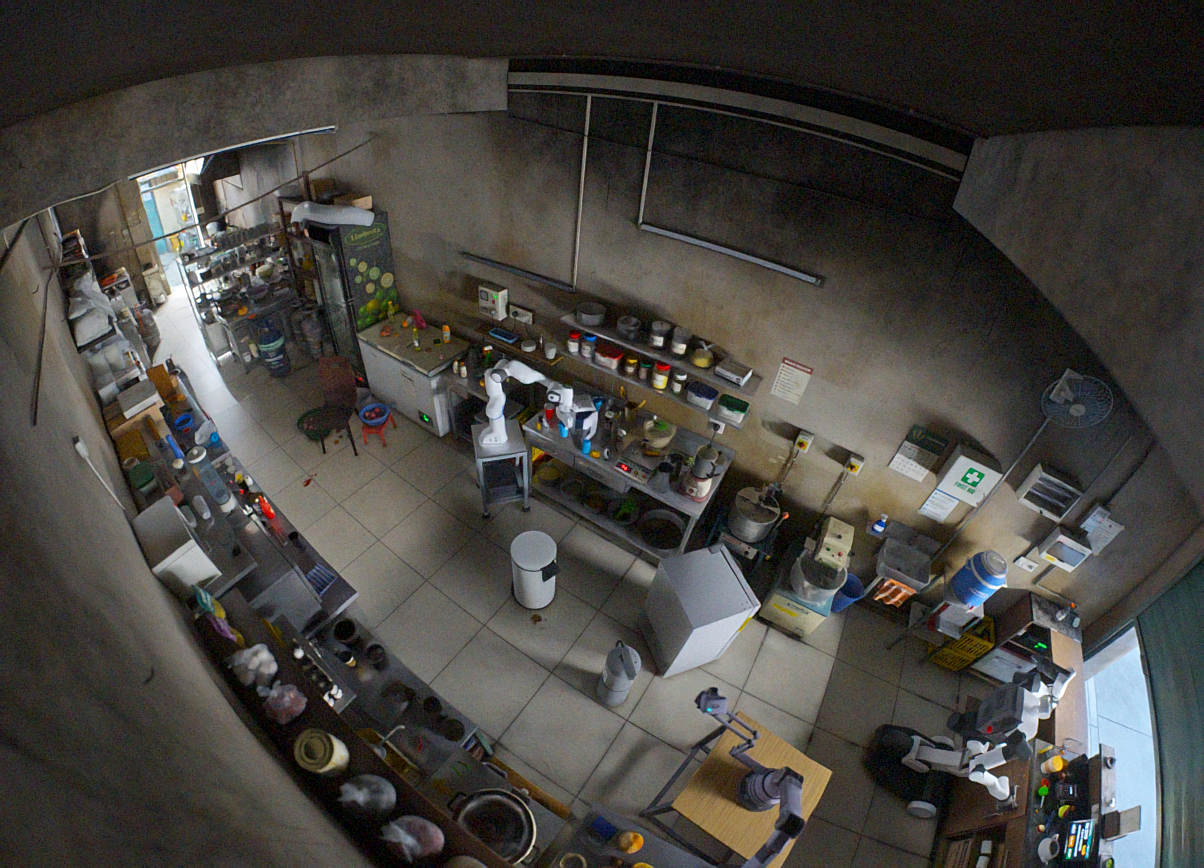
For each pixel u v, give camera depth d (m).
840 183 2.079
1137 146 0.362
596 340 3.585
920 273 2.071
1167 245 0.303
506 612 3.151
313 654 1.604
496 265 3.711
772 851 1.023
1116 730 2.063
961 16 0.366
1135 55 0.195
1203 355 0.231
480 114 3.024
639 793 2.238
